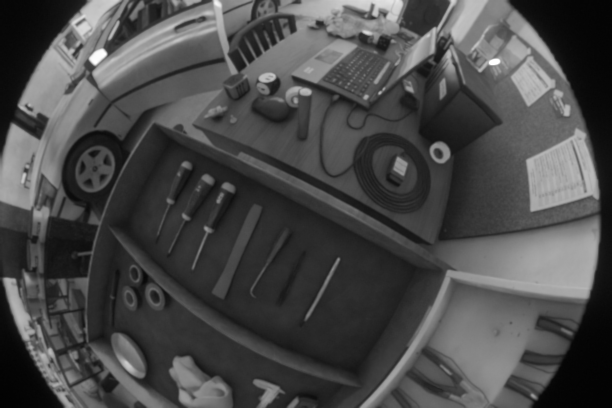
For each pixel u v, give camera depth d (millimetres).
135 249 289
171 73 700
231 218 330
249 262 317
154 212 331
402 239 331
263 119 407
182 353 278
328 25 494
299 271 315
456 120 284
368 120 410
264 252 320
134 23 667
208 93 1313
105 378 168
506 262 200
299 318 301
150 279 306
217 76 841
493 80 268
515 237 194
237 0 881
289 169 423
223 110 394
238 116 410
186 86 863
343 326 298
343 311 303
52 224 275
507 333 87
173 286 279
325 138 398
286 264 317
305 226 328
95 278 247
